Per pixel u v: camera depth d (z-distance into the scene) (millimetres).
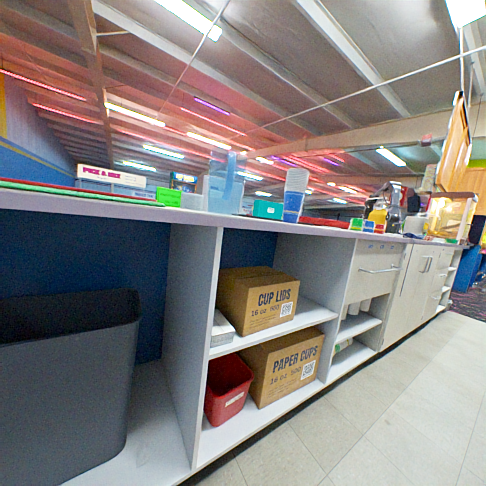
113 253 900
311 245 1196
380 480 800
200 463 686
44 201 327
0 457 494
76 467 604
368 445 925
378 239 1064
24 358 474
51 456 558
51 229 770
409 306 1655
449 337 2084
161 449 711
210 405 792
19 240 727
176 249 908
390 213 1487
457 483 825
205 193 922
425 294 1877
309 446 888
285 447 871
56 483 583
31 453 529
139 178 4692
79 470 611
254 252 1363
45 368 501
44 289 793
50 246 777
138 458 677
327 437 936
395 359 1593
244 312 719
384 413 1101
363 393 1217
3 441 489
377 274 1201
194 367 663
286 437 912
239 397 839
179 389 806
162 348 1113
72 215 796
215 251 549
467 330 2314
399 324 1596
